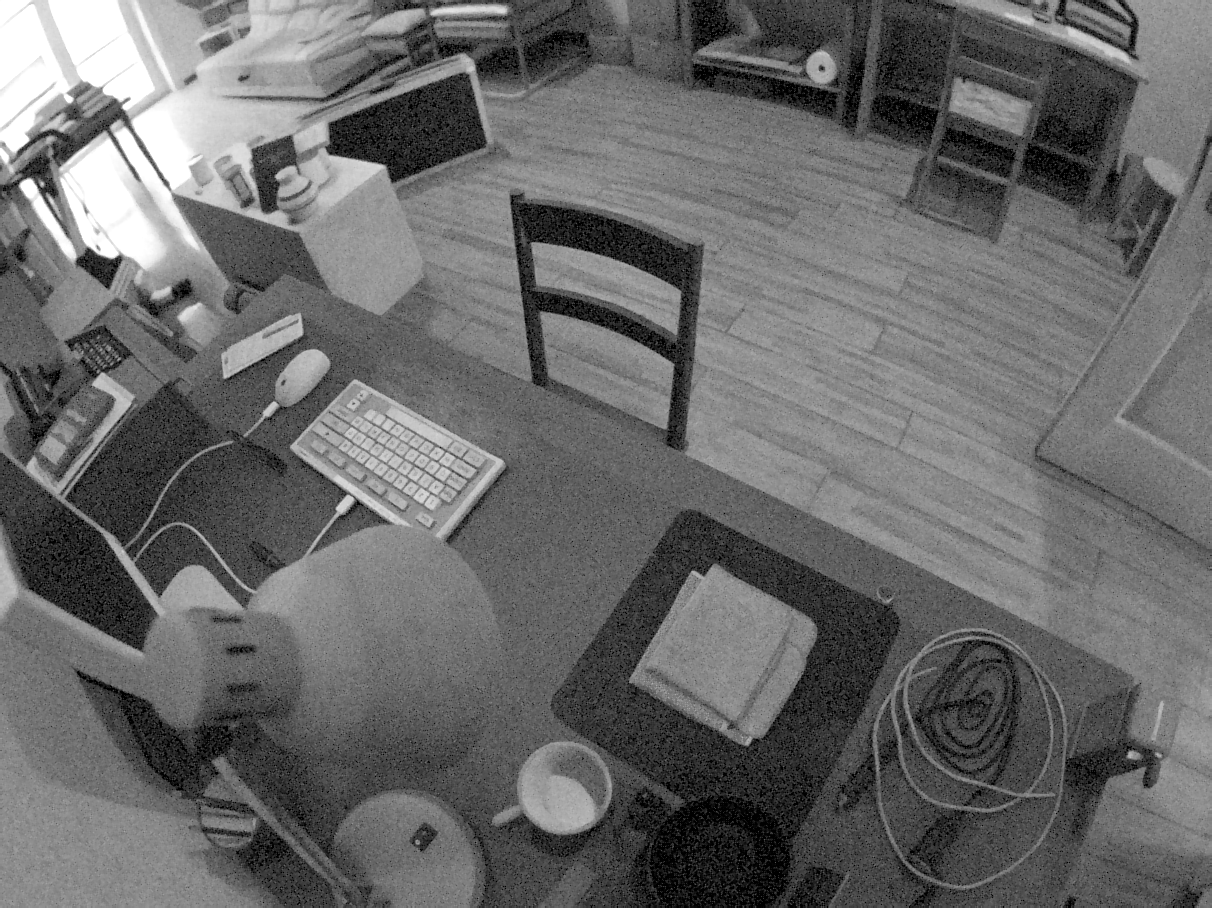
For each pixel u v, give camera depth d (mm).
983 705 538
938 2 1729
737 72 2827
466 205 2460
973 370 1690
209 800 434
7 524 376
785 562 657
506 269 2173
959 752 520
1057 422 1392
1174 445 1158
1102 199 2145
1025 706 530
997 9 1655
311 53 3197
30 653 548
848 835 497
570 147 2637
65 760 439
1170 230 849
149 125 4357
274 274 2084
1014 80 1490
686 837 508
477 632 314
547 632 651
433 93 2364
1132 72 1398
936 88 2286
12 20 2772
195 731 224
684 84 2859
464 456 769
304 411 876
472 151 2667
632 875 505
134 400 783
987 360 1705
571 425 799
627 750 570
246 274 2291
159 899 375
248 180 1864
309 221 1700
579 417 804
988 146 2406
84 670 366
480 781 570
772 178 2332
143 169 3635
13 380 1012
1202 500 1170
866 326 1830
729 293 1971
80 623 363
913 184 2246
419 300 2142
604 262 2127
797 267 2011
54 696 524
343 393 861
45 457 705
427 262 2266
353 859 510
